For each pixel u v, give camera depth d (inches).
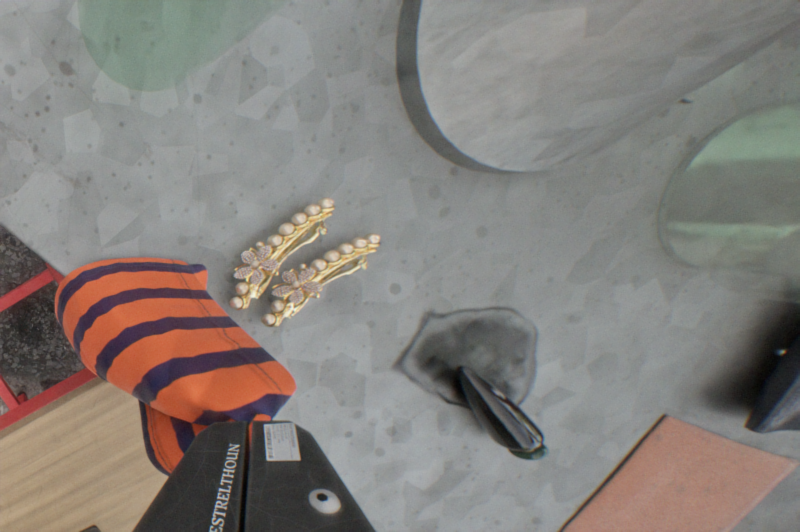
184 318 6.63
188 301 7.15
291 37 7.78
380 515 11.13
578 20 6.19
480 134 7.72
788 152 8.59
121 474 12.36
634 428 10.50
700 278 9.36
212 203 8.63
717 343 9.85
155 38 7.73
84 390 11.73
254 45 7.80
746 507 11.17
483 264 9.15
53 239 8.78
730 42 5.74
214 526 3.76
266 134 8.26
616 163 8.58
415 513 11.13
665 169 8.64
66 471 12.28
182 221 8.73
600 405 10.28
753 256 9.24
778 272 9.36
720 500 11.10
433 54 7.41
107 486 12.47
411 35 7.53
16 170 8.36
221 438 4.59
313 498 3.43
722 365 10.02
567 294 9.40
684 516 11.26
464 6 6.95
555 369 9.95
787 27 5.58
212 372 5.36
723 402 10.33
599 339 9.75
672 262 9.23
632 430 10.51
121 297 7.55
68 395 12.01
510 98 7.13
